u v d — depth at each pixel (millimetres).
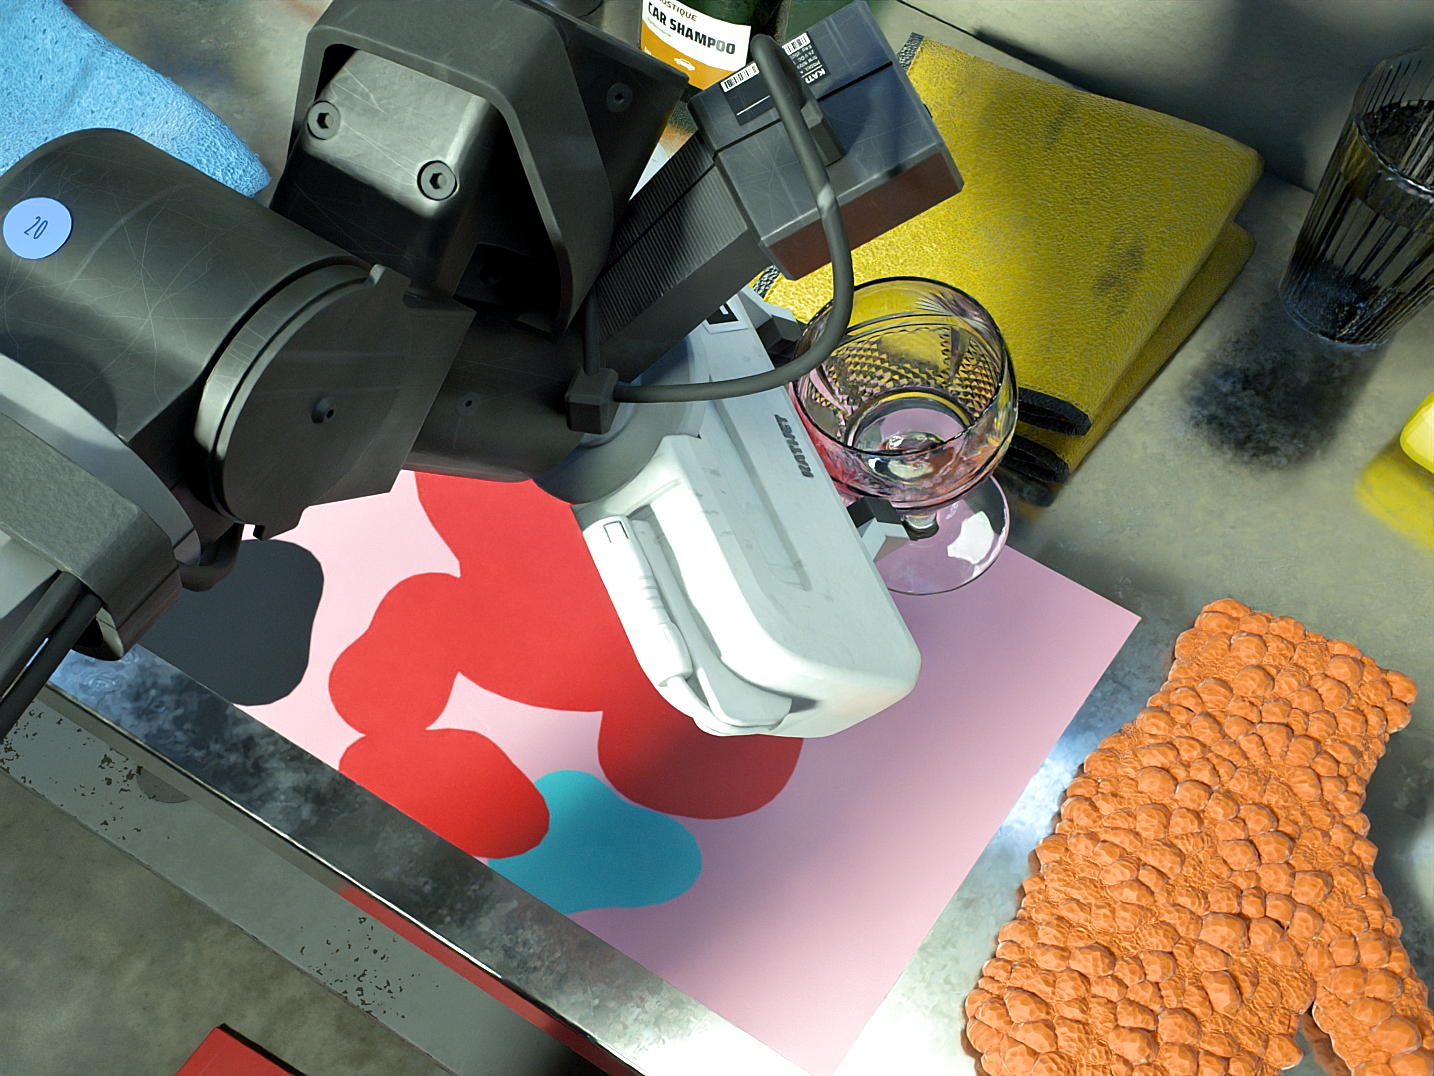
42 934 1485
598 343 365
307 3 840
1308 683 660
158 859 1318
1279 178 818
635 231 363
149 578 259
